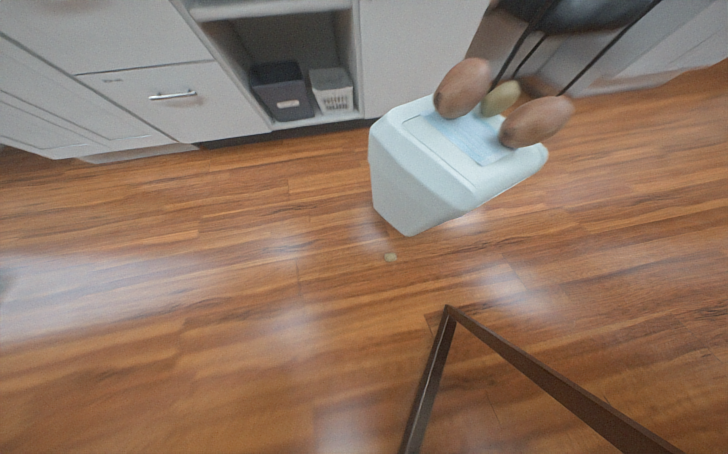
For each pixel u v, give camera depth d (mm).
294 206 704
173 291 557
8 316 533
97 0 371
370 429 401
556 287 536
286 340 487
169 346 487
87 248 637
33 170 842
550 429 394
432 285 547
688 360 446
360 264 585
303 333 494
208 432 405
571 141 850
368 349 473
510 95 217
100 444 399
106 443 400
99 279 581
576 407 178
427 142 236
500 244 607
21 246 647
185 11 417
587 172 753
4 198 761
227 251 618
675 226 623
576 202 682
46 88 513
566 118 179
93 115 607
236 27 690
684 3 666
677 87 1058
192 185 771
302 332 495
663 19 713
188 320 517
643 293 522
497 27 877
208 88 572
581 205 675
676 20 689
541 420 401
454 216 273
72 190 774
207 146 861
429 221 344
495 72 1109
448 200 241
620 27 633
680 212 650
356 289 547
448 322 467
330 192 734
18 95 517
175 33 439
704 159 773
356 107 840
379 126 257
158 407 427
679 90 1042
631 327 482
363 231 643
